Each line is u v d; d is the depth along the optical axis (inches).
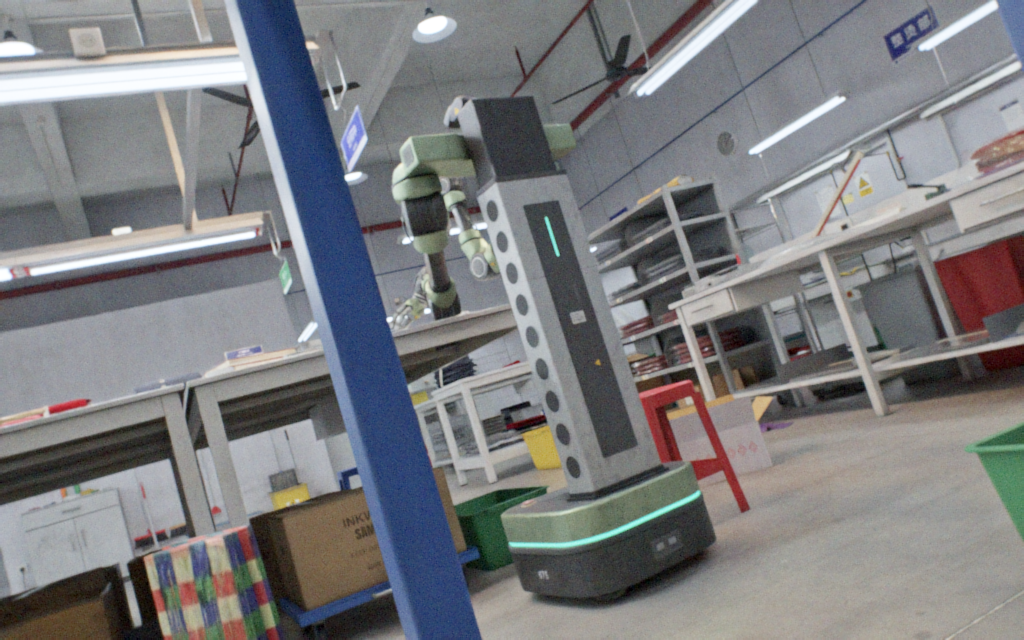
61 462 132.19
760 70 319.79
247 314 341.31
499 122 86.36
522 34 375.12
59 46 276.91
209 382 91.14
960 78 249.37
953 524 69.82
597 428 81.64
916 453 102.82
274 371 94.85
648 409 97.62
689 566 82.12
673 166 380.36
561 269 84.55
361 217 476.57
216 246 439.42
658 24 332.65
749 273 160.62
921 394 153.50
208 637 78.18
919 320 166.32
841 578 64.79
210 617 78.15
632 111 398.62
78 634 83.47
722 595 69.63
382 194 485.28
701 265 196.06
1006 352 152.22
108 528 287.72
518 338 499.04
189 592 79.21
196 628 78.81
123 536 288.99
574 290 84.69
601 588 76.23
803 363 170.76
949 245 230.34
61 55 96.68
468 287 493.59
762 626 59.61
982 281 152.21
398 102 388.84
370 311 11.98
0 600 122.45
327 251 11.93
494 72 408.01
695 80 353.93
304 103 12.32
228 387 92.41
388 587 95.91
